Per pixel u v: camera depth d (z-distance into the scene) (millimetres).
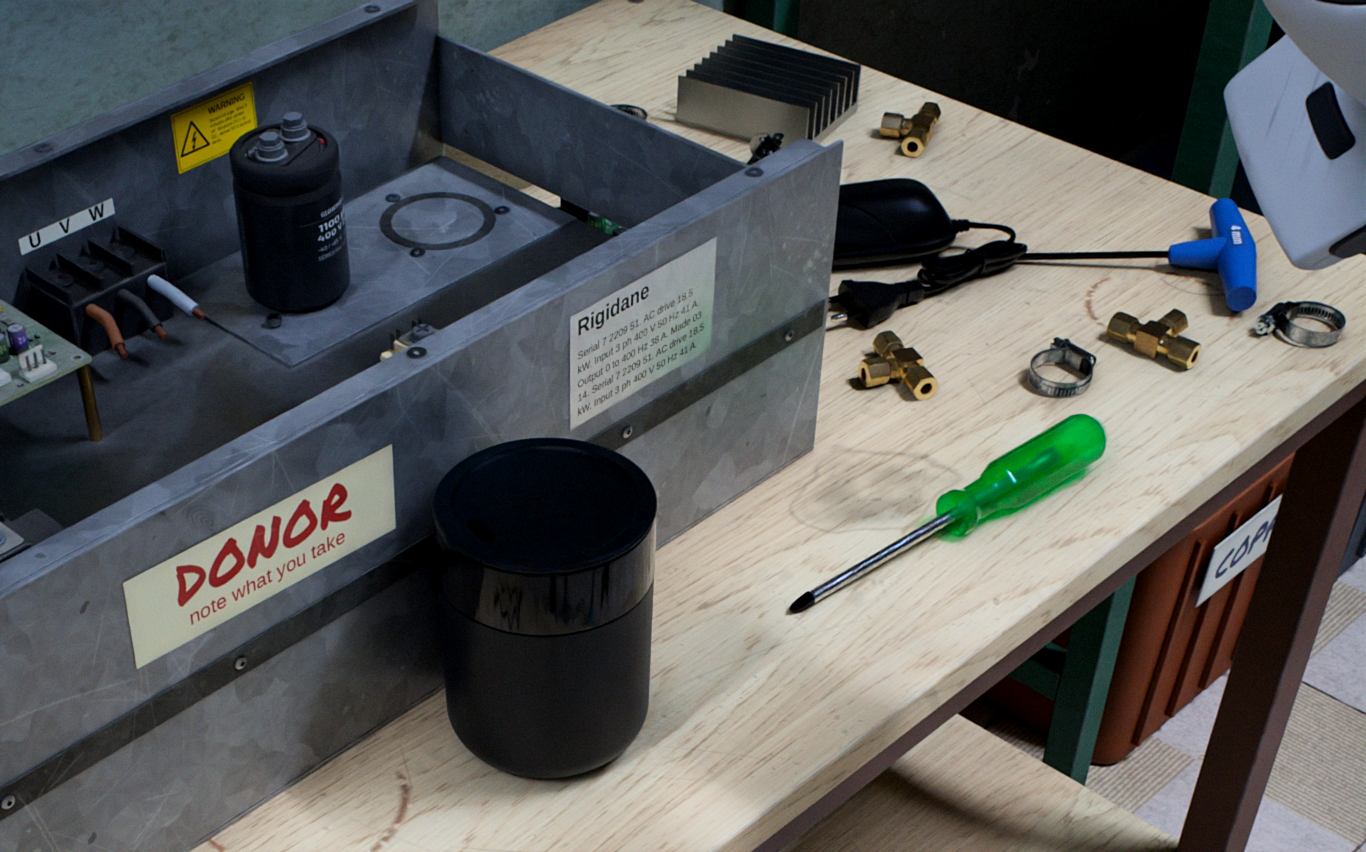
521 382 840
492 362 820
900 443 1033
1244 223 1139
